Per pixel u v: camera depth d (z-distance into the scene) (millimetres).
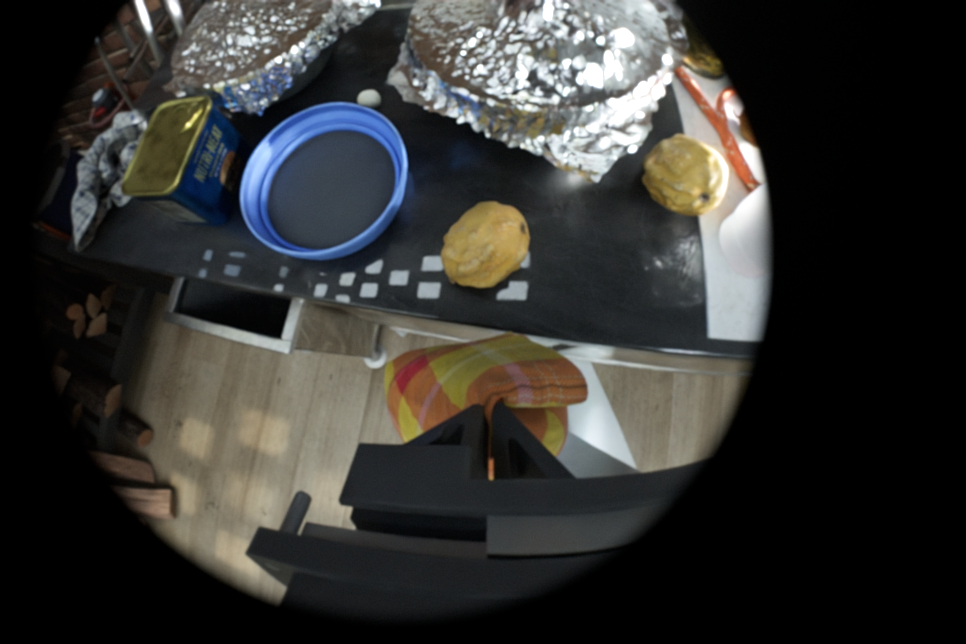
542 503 61
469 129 350
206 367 1249
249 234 358
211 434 1153
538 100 233
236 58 325
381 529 76
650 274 266
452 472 73
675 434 878
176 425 1188
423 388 189
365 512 77
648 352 253
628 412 933
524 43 233
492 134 259
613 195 295
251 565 964
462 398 143
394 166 347
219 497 1068
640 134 228
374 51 421
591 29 222
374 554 59
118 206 422
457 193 326
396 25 432
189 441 1159
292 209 352
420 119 366
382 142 354
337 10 341
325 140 378
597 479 61
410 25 289
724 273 248
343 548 61
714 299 244
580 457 635
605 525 54
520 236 249
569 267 282
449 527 69
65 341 1232
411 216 328
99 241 408
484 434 109
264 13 344
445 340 1117
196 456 1134
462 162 337
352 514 77
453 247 255
